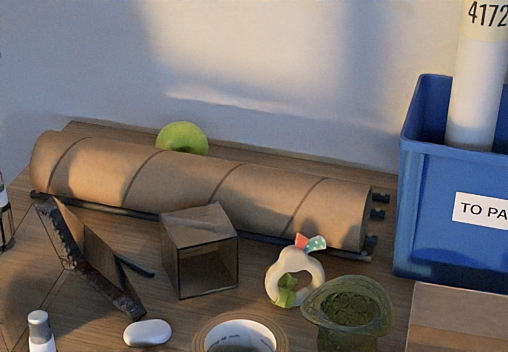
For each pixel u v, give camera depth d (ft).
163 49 4.367
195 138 4.116
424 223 3.502
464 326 3.001
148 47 4.386
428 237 3.529
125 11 4.320
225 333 3.229
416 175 3.402
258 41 4.198
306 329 3.404
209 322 3.196
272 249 3.819
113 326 3.400
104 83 4.569
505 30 3.224
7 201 3.687
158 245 3.829
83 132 4.624
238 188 3.720
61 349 3.292
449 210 3.439
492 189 3.340
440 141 3.889
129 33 4.376
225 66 4.317
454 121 3.459
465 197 3.388
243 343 3.272
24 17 4.503
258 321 3.205
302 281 3.643
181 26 4.274
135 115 4.616
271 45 4.190
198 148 4.130
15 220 3.965
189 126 4.146
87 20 4.407
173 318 3.443
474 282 3.576
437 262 3.578
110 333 3.368
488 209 3.386
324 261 3.756
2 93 4.790
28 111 4.802
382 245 3.856
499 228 3.414
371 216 4.020
